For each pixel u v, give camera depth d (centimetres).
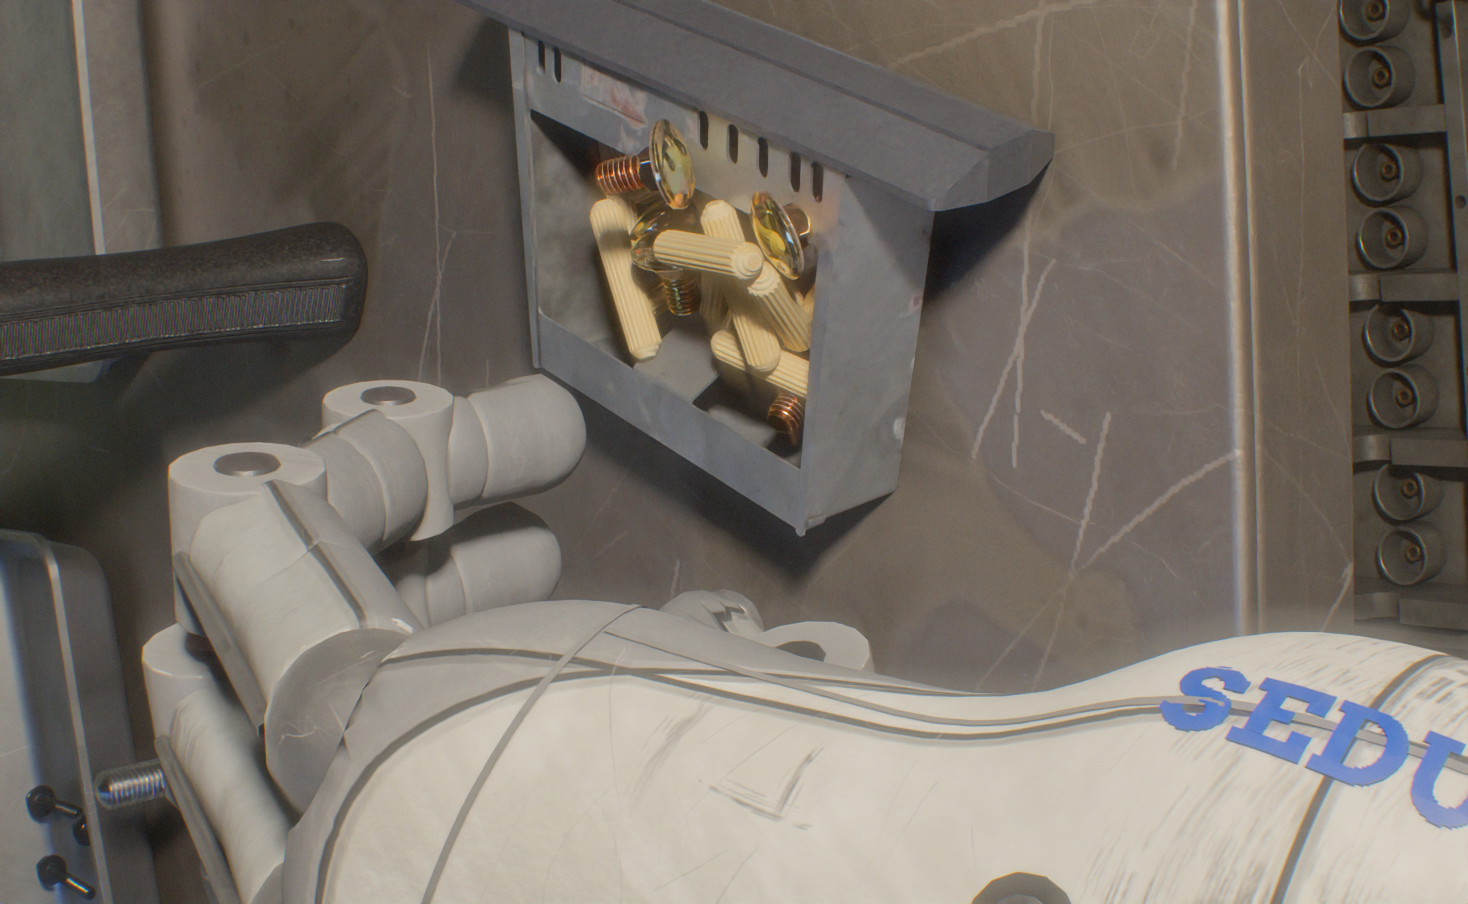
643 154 45.9
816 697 15.5
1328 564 43.5
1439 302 111.2
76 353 60.4
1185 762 13.7
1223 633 42.2
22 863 93.9
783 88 44.6
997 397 46.0
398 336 65.1
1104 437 43.8
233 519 20.9
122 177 75.1
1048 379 44.8
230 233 73.0
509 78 58.4
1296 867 13.1
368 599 18.5
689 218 51.0
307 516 20.4
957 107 42.8
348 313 65.6
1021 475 45.8
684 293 49.8
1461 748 13.3
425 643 17.0
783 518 48.1
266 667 18.4
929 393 47.6
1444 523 113.1
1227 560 41.8
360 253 65.3
